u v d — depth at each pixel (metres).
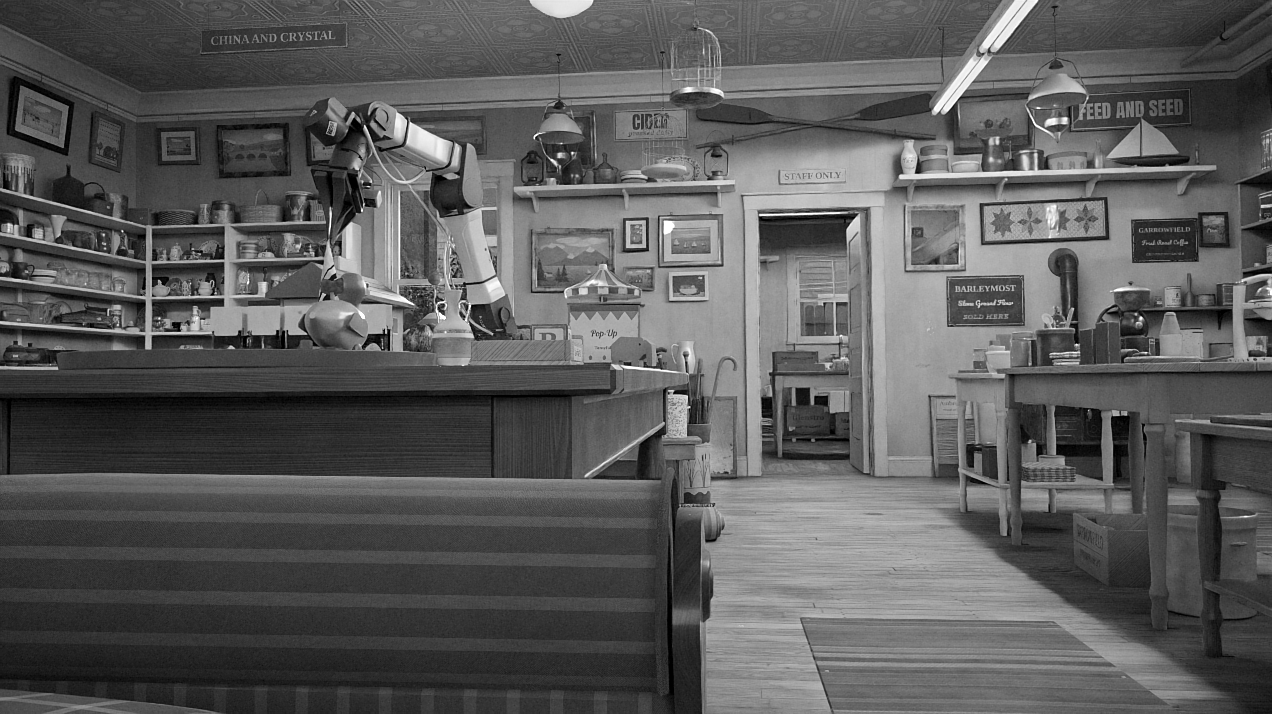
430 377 0.875
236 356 0.975
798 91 7.089
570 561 0.581
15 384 0.920
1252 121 6.584
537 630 0.575
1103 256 6.840
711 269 7.145
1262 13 5.779
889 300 6.996
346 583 0.589
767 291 11.461
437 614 0.580
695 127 7.189
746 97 7.140
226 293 7.253
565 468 0.909
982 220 6.917
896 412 6.967
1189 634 2.670
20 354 6.056
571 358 0.987
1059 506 5.289
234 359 0.975
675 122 7.177
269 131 7.506
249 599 0.593
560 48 6.635
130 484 0.658
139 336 7.574
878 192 7.005
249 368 0.899
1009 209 6.911
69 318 6.653
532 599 0.576
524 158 7.136
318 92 7.442
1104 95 6.839
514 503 0.614
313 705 0.605
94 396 0.915
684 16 6.067
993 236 6.918
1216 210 6.765
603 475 7.176
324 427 0.943
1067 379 3.452
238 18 6.038
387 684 0.600
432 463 0.930
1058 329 3.696
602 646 0.572
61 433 0.973
